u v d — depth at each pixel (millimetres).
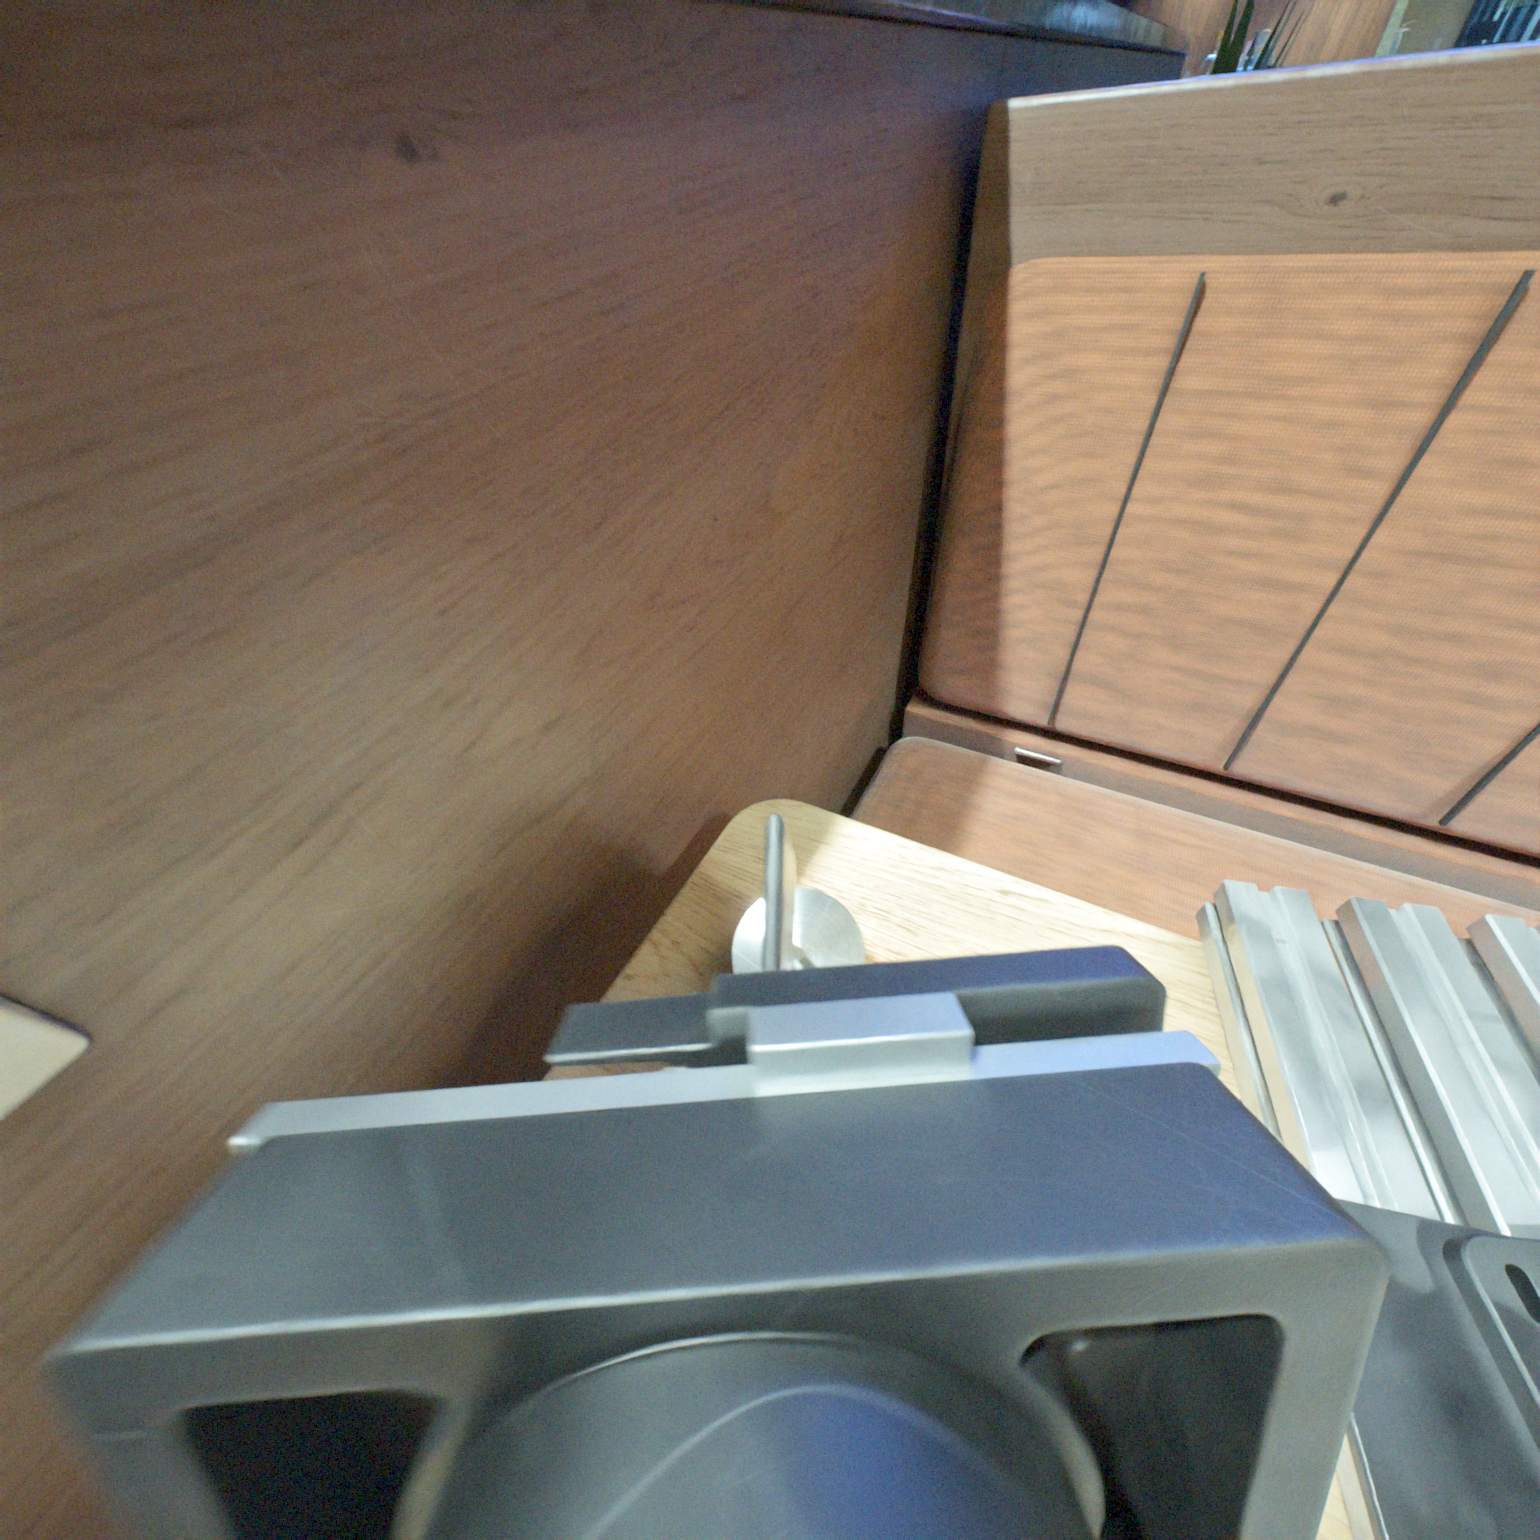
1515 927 301
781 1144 56
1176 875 681
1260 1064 289
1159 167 479
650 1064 326
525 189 216
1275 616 608
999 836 733
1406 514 522
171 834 183
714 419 348
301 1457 58
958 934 363
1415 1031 273
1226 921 324
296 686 200
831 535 541
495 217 210
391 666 226
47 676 151
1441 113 406
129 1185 202
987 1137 55
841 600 611
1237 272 494
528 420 245
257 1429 53
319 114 163
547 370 246
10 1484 198
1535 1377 189
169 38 137
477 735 270
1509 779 599
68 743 157
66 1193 187
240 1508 51
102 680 159
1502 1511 178
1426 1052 266
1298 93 427
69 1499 215
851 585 623
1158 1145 53
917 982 71
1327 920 336
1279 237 475
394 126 178
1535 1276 204
